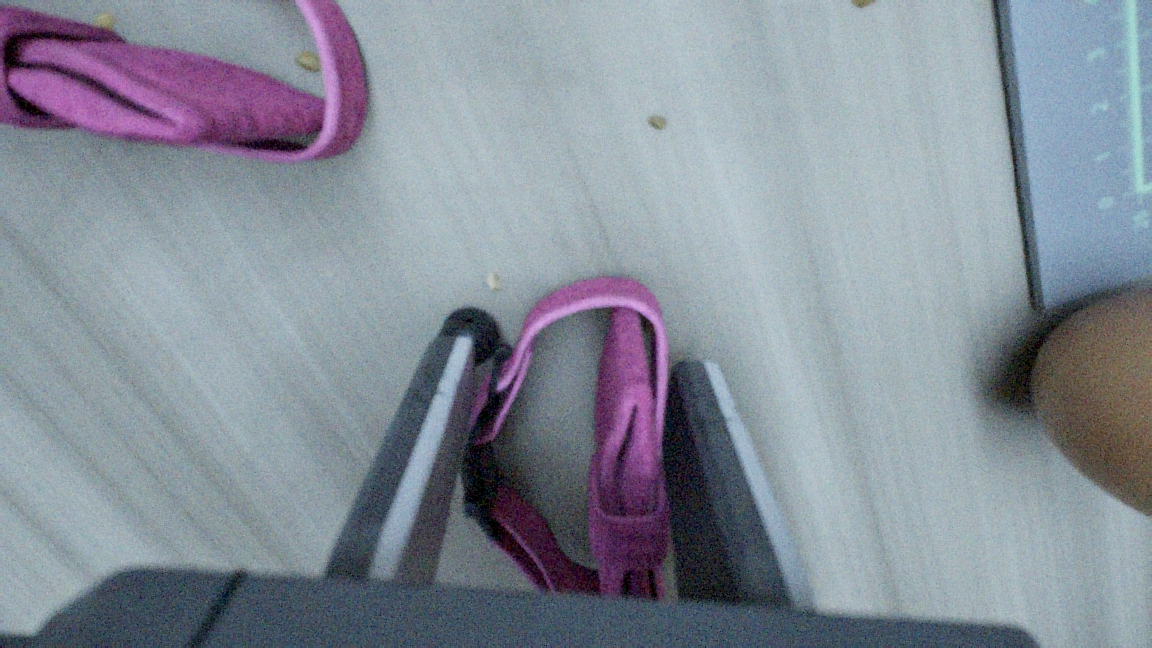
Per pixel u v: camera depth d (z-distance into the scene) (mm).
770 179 115
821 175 114
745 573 70
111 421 142
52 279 127
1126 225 113
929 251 120
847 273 122
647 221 119
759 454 141
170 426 142
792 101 109
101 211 121
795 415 136
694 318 127
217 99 76
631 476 90
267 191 118
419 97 110
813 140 111
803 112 110
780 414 136
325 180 117
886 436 138
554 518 150
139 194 119
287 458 145
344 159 115
